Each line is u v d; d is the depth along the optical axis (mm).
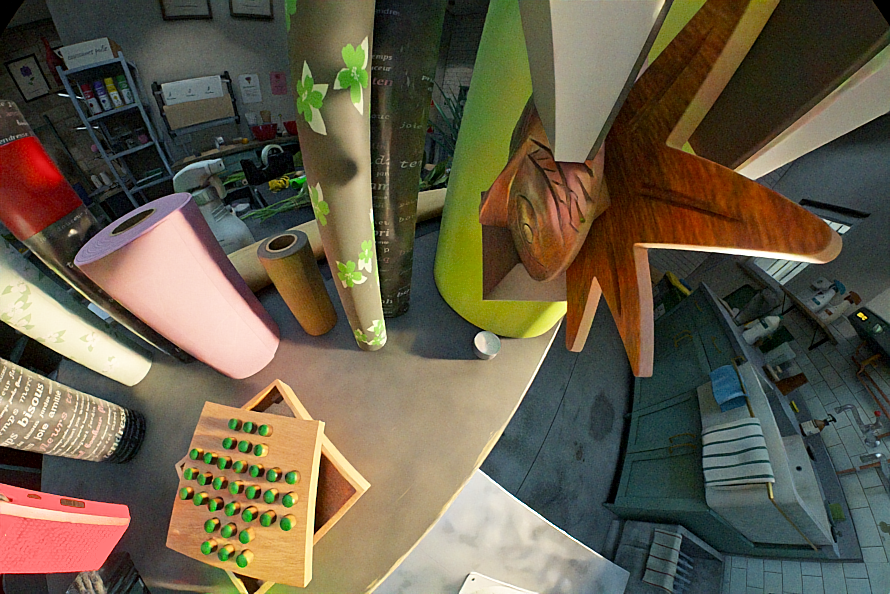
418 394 218
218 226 201
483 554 168
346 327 253
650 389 1015
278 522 85
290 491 103
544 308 233
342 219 105
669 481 506
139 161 608
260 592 52
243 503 84
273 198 461
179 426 116
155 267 65
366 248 132
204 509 68
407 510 141
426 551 164
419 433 190
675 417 701
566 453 928
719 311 708
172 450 99
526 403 1102
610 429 1046
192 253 90
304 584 63
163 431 104
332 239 114
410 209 167
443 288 304
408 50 70
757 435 249
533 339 301
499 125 126
